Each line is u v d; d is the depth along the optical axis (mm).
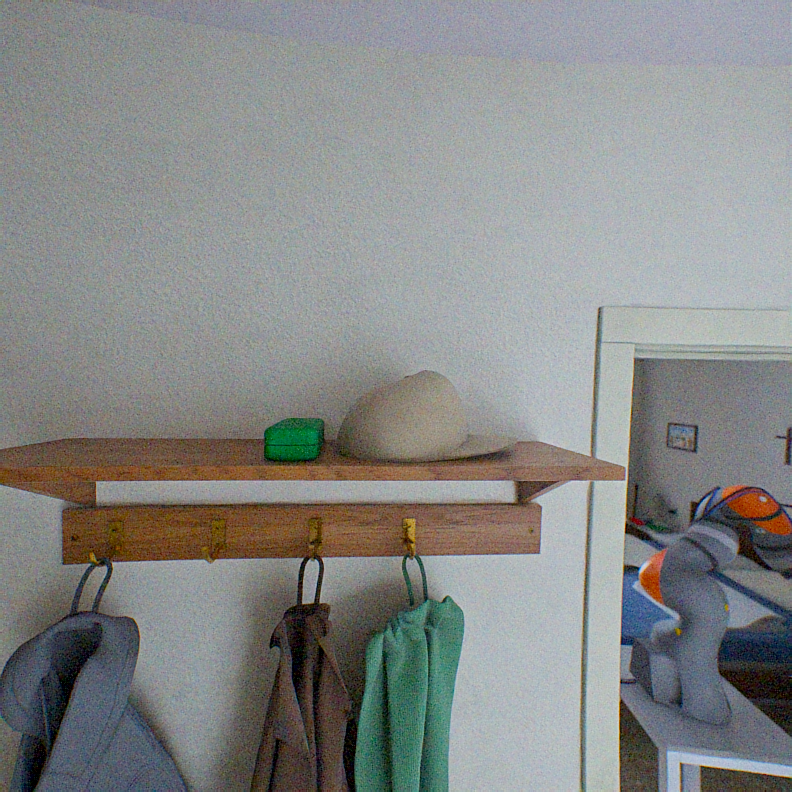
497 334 652
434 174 627
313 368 632
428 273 637
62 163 585
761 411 3115
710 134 659
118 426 614
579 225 651
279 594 652
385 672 606
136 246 599
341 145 613
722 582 2886
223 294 613
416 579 669
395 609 669
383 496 655
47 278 593
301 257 619
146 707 646
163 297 607
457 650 647
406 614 570
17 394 600
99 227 594
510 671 693
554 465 449
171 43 586
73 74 579
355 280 628
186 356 615
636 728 2218
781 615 2512
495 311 650
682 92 651
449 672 654
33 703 506
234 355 621
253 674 657
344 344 633
